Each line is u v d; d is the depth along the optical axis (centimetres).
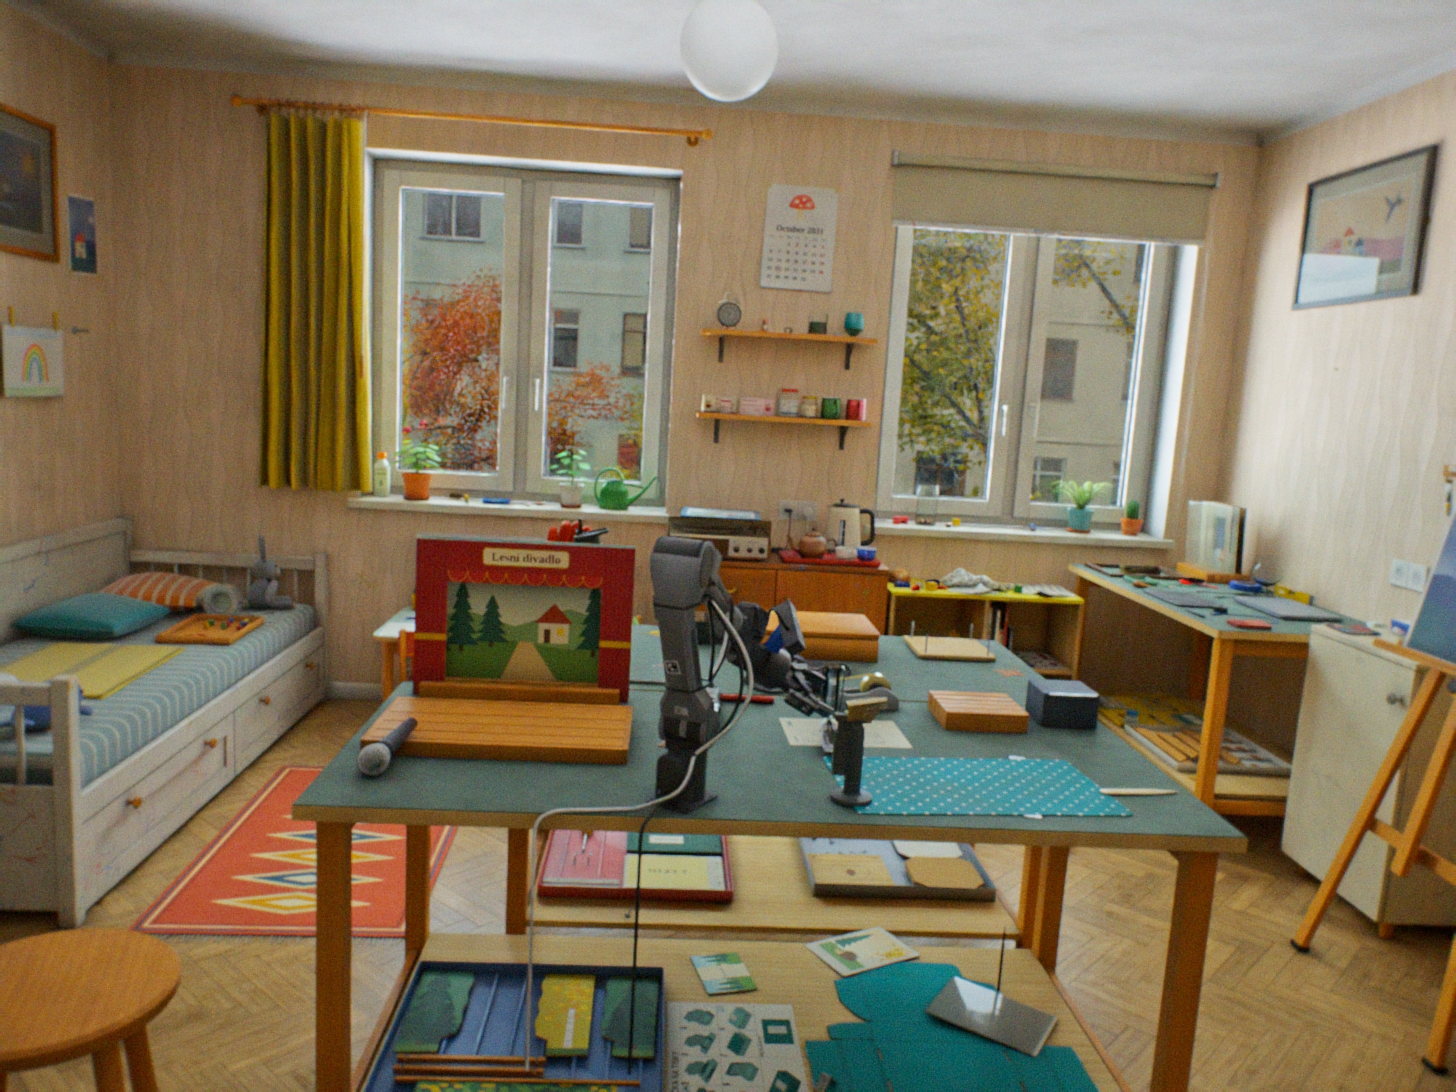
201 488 457.3
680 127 445.2
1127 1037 250.5
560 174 464.6
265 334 439.9
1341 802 320.0
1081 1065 204.6
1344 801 318.6
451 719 201.3
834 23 349.7
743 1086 193.1
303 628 443.4
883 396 485.9
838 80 412.7
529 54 402.3
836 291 458.3
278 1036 232.6
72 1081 214.5
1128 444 495.1
